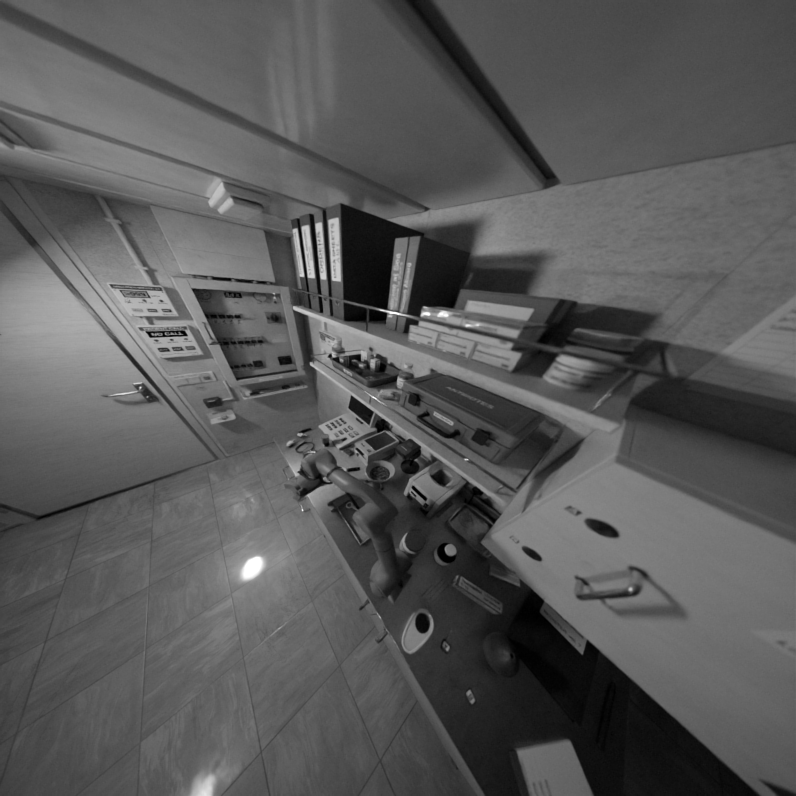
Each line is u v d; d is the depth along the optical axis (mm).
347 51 193
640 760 793
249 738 752
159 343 1113
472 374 315
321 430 1183
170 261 990
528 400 269
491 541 473
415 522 772
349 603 1095
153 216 888
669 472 239
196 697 812
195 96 278
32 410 1010
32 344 897
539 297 351
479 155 313
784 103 193
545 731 422
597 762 399
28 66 250
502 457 461
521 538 402
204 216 920
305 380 1868
